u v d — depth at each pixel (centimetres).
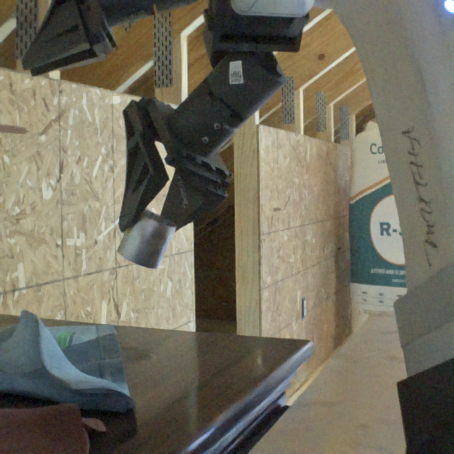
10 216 118.0
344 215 377.8
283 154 269.1
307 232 303.9
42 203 126.7
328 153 341.0
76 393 52.9
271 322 257.0
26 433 40.4
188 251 187.6
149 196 60.8
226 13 53.2
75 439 41.4
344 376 70.8
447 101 23.5
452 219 22.2
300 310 294.8
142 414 51.9
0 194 115.4
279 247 265.2
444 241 22.6
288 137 275.5
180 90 185.2
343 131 411.0
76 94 136.4
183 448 45.2
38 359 64.5
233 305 487.4
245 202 245.0
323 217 331.7
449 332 21.0
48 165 128.2
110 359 67.0
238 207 246.2
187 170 59.9
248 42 56.5
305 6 50.4
